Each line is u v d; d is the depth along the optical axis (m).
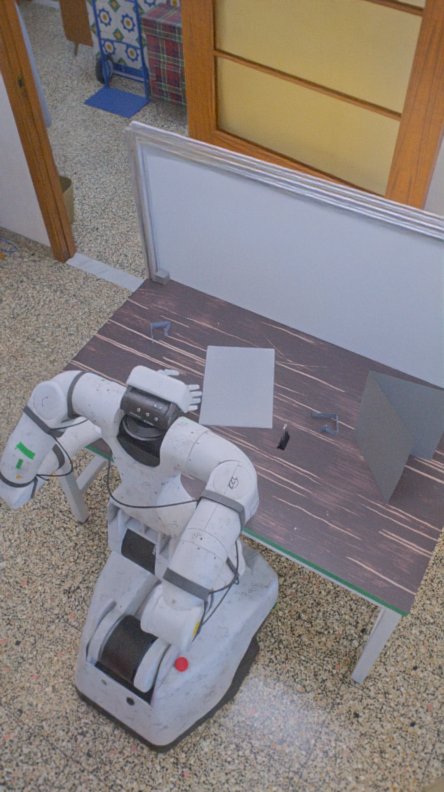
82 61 4.942
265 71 1.979
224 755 2.081
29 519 2.609
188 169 1.928
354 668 2.189
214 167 1.816
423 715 2.133
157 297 2.290
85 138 4.291
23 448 1.447
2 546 2.542
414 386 1.650
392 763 2.053
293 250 1.935
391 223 1.641
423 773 2.034
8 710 2.181
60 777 2.058
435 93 1.678
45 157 3.075
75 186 3.969
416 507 1.765
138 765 2.071
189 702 1.950
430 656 2.245
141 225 2.158
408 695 2.171
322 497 1.792
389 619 1.699
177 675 1.874
